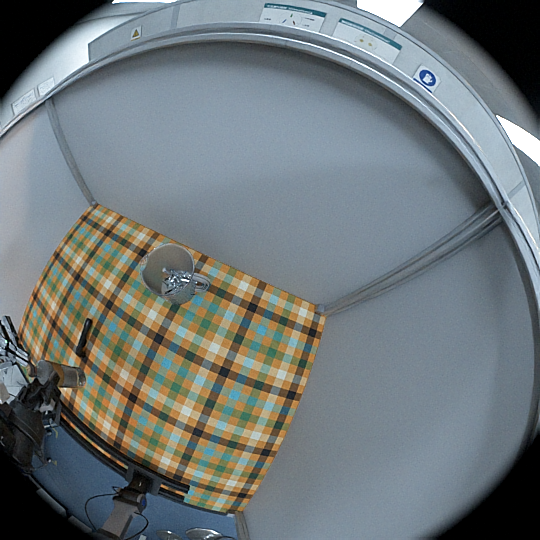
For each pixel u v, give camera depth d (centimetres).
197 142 26.7
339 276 46.9
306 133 20.4
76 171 41.8
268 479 33.6
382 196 23.7
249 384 51.2
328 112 16.4
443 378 14.9
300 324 63.4
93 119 21.0
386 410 21.6
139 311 51.9
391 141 15.9
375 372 30.2
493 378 6.6
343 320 53.8
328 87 13.2
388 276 36.9
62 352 35.3
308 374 56.4
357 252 36.8
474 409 6.9
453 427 8.3
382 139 16.3
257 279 66.8
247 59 11.9
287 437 43.6
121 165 36.3
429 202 19.6
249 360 54.6
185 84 16.1
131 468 23.9
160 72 13.4
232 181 33.1
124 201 53.3
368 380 30.8
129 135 26.6
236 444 41.1
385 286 37.6
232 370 52.0
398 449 13.7
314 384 50.0
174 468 31.3
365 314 44.0
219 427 42.9
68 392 29.8
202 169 32.3
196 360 50.7
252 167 28.8
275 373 54.4
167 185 39.5
